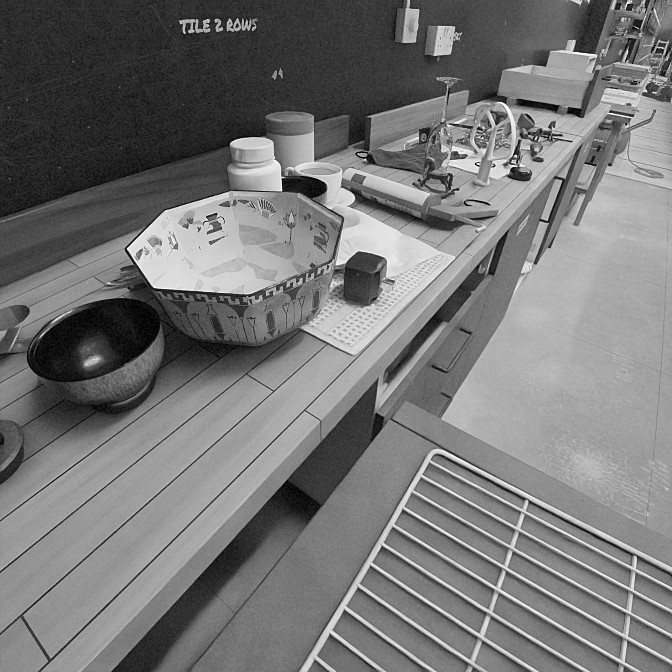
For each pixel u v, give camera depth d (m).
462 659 0.297
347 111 1.075
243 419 0.382
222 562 1.090
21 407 0.384
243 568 1.080
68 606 0.254
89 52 0.532
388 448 0.454
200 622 0.973
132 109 0.617
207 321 0.379
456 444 0.459
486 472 0.433
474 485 0.413
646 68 4.704
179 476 0.334
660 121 6.730
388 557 0.362
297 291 0.379
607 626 0.311
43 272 0.580
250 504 0.331
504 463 0.440
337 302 0.530
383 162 1.007
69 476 0.329
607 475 1.319
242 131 0.817
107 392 0.333
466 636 0.313
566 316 2.022
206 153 0.755
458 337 0.977
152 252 0.447
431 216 0.731
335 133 1.039
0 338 0.463
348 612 0.322
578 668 0.290
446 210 0.701
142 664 0.896
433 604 0.327
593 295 2.183
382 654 0.303
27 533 0.290
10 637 0.237
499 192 0.878
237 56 0.731
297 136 0.769
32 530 0.292
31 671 0.224
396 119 1.146
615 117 2.356
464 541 0.374
